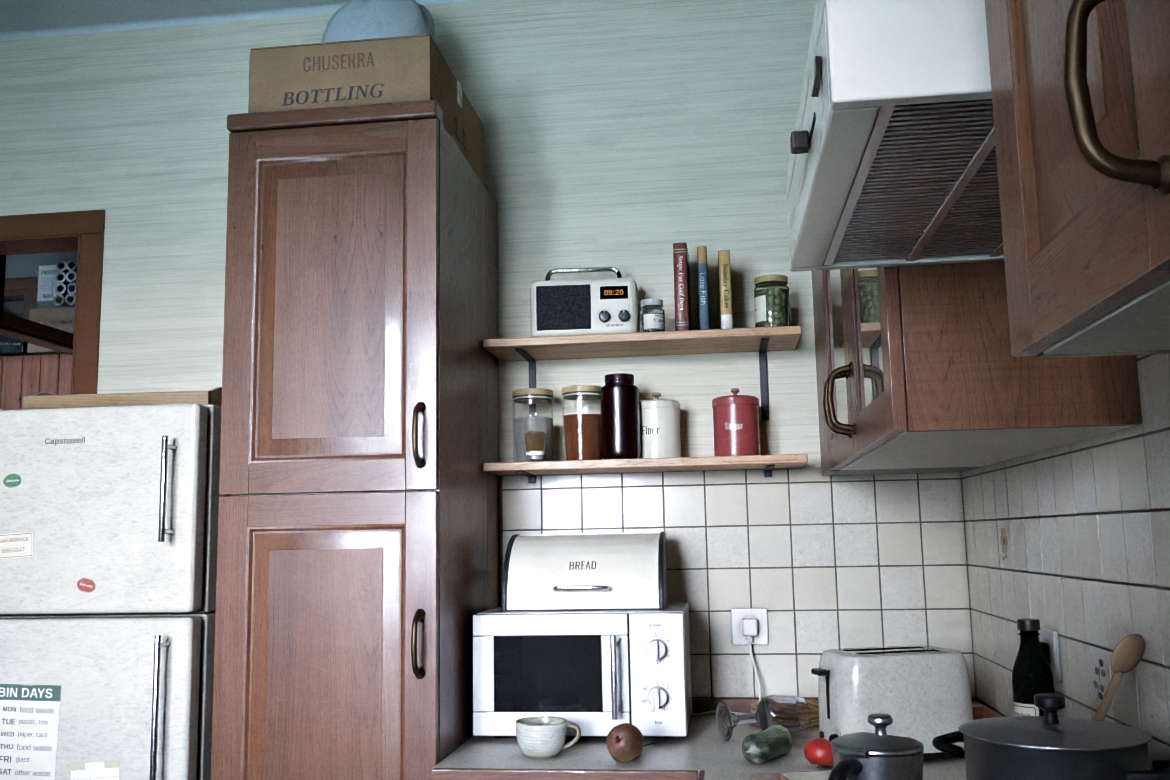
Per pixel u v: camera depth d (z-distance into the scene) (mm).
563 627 2179
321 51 2246
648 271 2663
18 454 2135
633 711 2139
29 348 5200
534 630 2186
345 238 2145
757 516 2524
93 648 2060
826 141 997
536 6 2800
